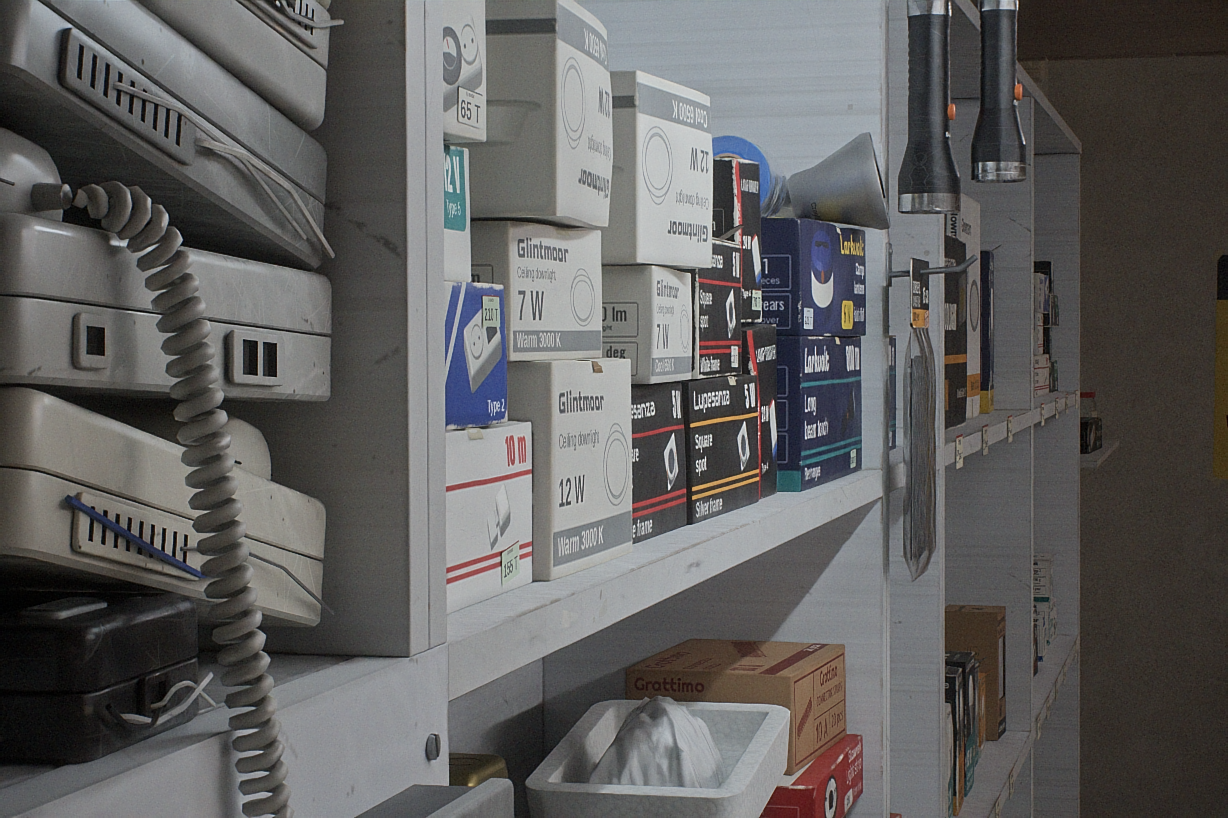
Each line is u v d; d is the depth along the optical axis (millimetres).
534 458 898
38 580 567
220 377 607
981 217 2863
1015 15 1605
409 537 688
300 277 660
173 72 582
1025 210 2850
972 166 1610
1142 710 6558
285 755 597
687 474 1162
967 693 2470
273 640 699
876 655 1634
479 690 1549
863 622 1635
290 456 696
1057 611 3778
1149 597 6544
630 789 1326
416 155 692
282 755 595
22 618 531
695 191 1116
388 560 690
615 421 988
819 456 1454
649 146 1045
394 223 686
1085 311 6564
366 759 654
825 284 1480
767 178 1448
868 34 1623
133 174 585
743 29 1643
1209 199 6474
